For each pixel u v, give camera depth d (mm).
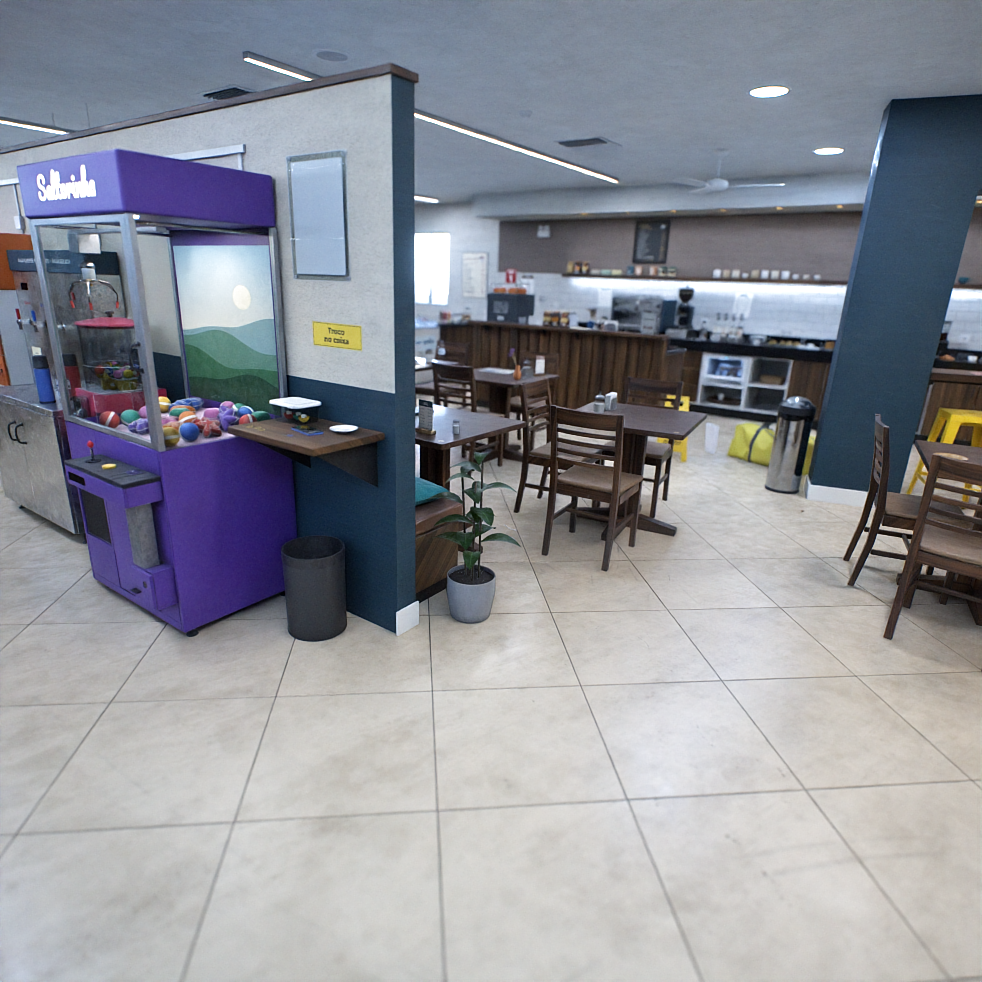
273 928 1575
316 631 2794
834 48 3293
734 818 1952
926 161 4134
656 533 4192
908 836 1909
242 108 2653
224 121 2738
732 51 3385
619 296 9120
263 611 3049
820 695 2564
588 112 4683
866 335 4536
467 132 5275
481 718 2358
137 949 1515
